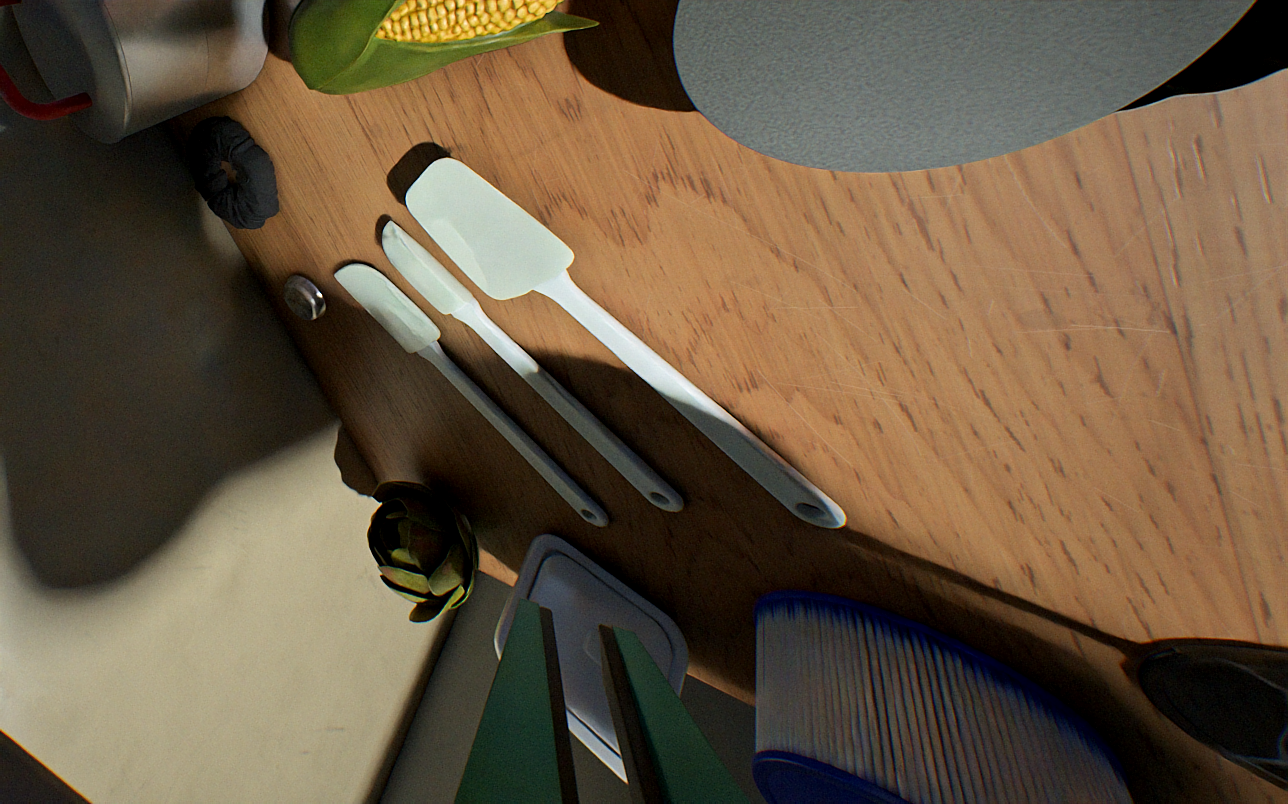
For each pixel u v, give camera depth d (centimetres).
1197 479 13.4
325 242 37.1
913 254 15.1
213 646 38.7
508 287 24.9
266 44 29.6
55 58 25.1
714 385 21.5
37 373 35.4
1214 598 14.3
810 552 22.3
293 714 41.4
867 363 17.3
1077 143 12.1
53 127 40.0
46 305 36.8
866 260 16.0
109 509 36.3
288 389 48.5
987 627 18.8
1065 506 15.5
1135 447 13.9
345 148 30.5
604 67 18.5
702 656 30.6
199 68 26.1
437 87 23.9
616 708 6.3
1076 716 17.9
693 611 29.2
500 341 28.2
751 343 19.6
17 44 39.8
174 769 35.1
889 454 18.2
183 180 46.5
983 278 14.4
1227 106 10.6
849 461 19.3
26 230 37.1
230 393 44.5
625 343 22.6
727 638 28.4
